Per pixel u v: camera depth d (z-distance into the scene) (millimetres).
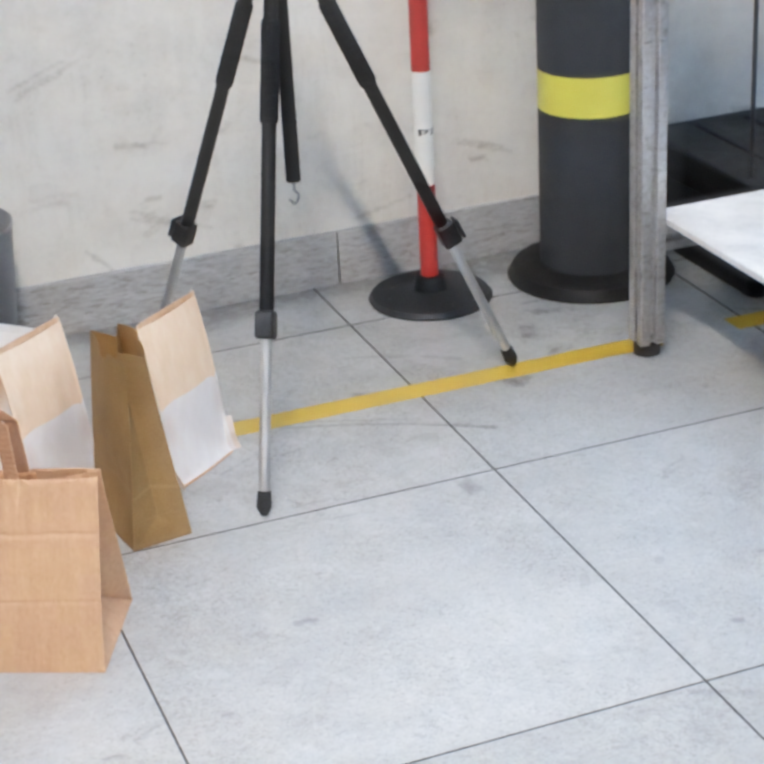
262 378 2616
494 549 2507
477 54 3349
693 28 3489
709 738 2100
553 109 3205
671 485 2644
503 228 3487
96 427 2595
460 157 3413
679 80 3520
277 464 2767
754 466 2683
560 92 3181
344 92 3284
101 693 2245
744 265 2758
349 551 2523
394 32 3275
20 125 3097
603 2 3099
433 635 2323
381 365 3070
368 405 2934
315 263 3374
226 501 2671
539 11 3169
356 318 3256
